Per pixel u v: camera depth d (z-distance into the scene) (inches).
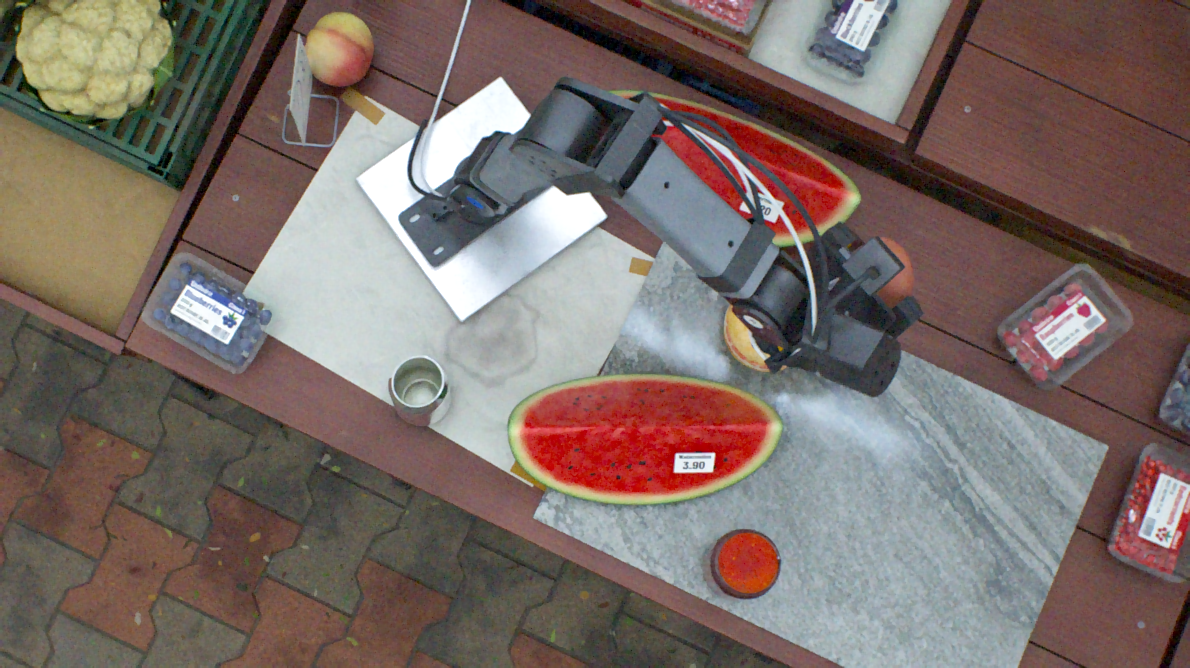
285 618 100.50
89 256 73.79
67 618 100.37
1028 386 69.76
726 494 68.70
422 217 69.93
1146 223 68.60
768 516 68.56
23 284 73.95
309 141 71.31
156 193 73.67
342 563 101.10
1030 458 69.09
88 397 102.74
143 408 102.67
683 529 68.43
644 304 70.07
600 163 52.91
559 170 55.00
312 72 70.06
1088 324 68.07
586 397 66.83
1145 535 66.59
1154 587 68.34
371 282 70.25
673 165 54.48
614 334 69.96
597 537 68.34
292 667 100.00
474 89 71.80
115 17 64.39
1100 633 67.99
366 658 100.14
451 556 101.25
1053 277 70.59
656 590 68.12
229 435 102.40
